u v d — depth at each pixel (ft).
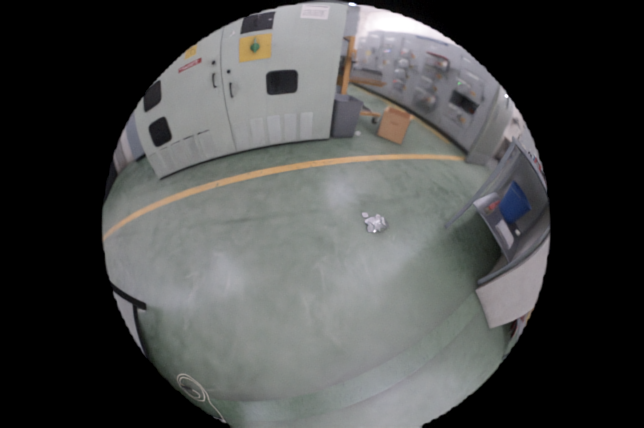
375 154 4.849
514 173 2.409
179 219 2.800
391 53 7.677
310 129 4.473
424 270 2.752
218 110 2.936
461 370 1.516
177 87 1.760
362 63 11.146
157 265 2.135
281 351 1.832
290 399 1.391
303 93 3.455
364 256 2.822
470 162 6.197
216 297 2.115
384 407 1.319
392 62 8.217
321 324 2.125
